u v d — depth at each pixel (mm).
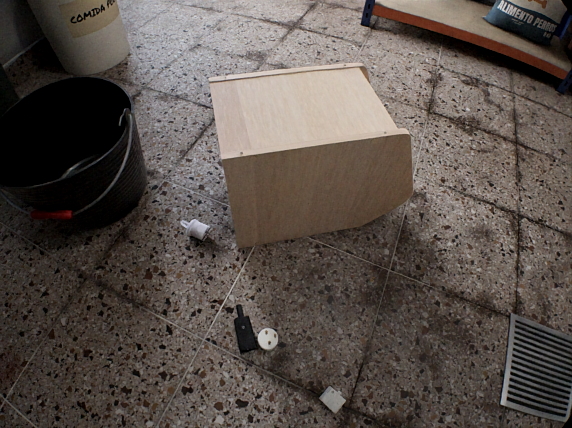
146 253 689
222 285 654
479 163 854
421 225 740
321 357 581
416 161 850
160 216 741
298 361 577
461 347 589
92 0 869
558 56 1061
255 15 1287
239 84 537
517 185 815
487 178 825
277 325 612
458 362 574
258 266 678
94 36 952
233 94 522
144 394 539
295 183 529
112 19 973
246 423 519
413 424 517
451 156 865
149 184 792
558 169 855
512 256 698
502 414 518
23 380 535
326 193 578
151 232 718
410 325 614
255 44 1155
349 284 659
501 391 540
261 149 452
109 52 1029
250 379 559
